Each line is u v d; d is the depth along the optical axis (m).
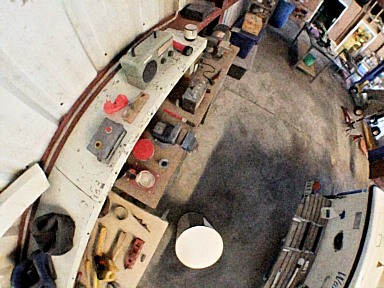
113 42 0.524
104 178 0.491
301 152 2.020
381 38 1.821
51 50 0.269
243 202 1.696
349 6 1.918
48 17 0.184
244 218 1.637
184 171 1.729
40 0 0.119
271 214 1.683
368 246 0.440
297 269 0.775
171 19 0.787
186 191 1.662
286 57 2.777
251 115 2.083
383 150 1.841
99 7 0.330
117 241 0.761
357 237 0.578
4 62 0.133
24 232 0.301
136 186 0.772
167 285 1.265
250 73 2.367
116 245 0.751
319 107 2.425
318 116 2.336
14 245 0.233
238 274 1.396
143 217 0.840
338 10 2.501
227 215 1.629
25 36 0.152
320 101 2.495
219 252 0.893
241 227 1.599
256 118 2.080
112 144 0.481
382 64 1.875
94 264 0.669
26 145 0.312
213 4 0.864
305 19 3.564
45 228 0.311
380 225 0.482
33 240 0.328
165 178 0.815
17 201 0.247
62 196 0.436
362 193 0.725
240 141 1.933
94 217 0.471
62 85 0.394
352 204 0.786
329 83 2.840
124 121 0.569
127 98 0.583
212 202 1.657
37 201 0.400
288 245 0.871
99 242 0.703
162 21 0.741
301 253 0.862
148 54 0.493
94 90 0.564
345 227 0.745
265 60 2.576
